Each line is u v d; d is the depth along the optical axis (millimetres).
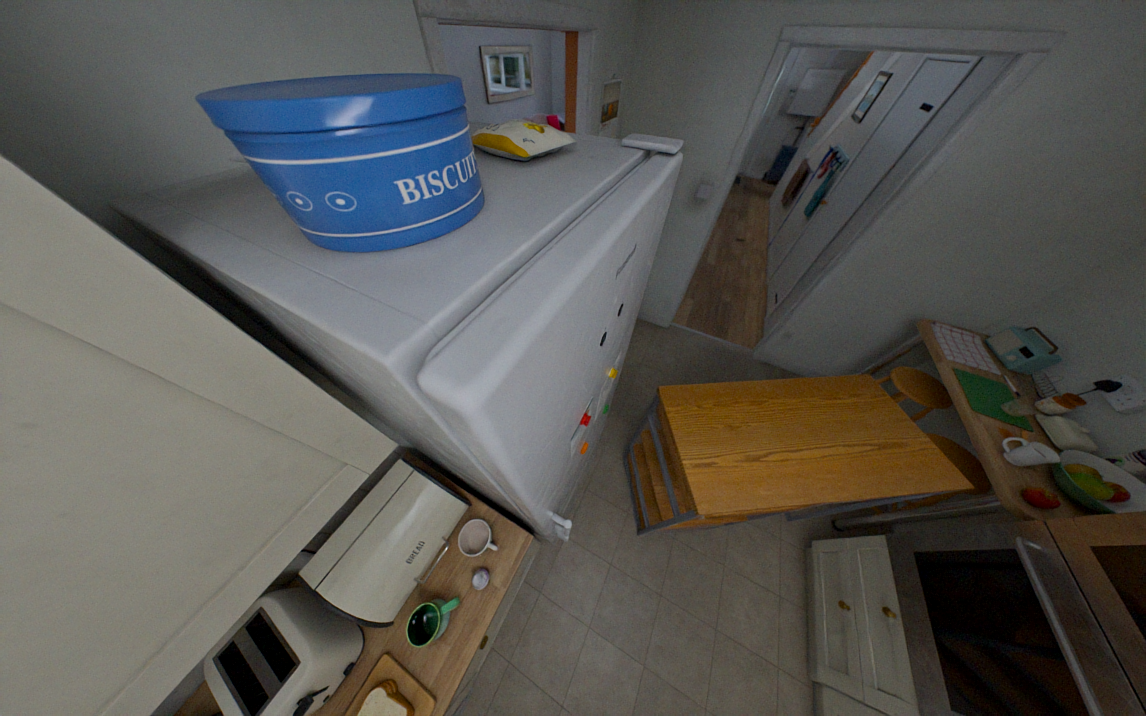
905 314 1719
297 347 407
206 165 398
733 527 1639
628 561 1533
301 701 543
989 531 823
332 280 211
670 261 2257
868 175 1927
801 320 2072
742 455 965
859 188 1982
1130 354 1038
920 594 923
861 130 2329
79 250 183
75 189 317
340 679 643
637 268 472
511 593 1184
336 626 664
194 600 329
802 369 2342
